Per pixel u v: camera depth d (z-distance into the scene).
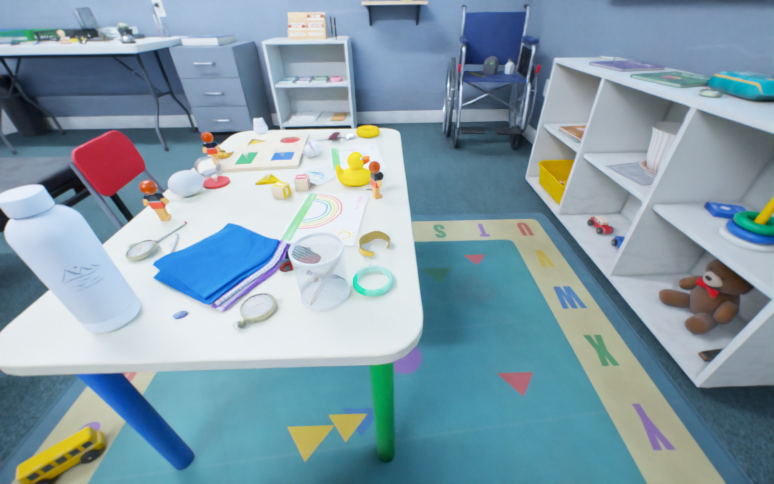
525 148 2.482
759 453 0.789
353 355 0.439
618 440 0.811
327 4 2.518
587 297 1.207
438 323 1.115
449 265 1.364
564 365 0.981
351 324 0.481
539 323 1.111
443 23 2.611
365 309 0.504
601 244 1.388
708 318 0.988
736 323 1.039
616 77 1.168
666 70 1.261
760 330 0.742
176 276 0.552
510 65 2.335
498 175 2.093
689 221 0.956
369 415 0.867
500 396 0.905
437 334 1.078
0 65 2.700
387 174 0.909
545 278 1.293
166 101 2.900
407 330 0.471
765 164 0.973
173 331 0.474
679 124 1.179
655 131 1.131
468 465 0.770
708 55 1.157
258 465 0.775
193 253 0.604
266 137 1.144
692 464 0.767
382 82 2.856
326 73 2.777
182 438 0.825
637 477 0.747
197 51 2.247
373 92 2.903
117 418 0.867
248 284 0.540
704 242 0.879
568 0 2.025
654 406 0.878
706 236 0.894
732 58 1.078
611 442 0.807
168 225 0.706
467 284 1.270
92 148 1.016
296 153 1.016
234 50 2.281
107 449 0.806
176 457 0.737
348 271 0.577
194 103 2.446
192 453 0.786
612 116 1.314
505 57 2.434
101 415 0.874
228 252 0.605
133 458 0.790
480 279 1.292
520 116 2.294
